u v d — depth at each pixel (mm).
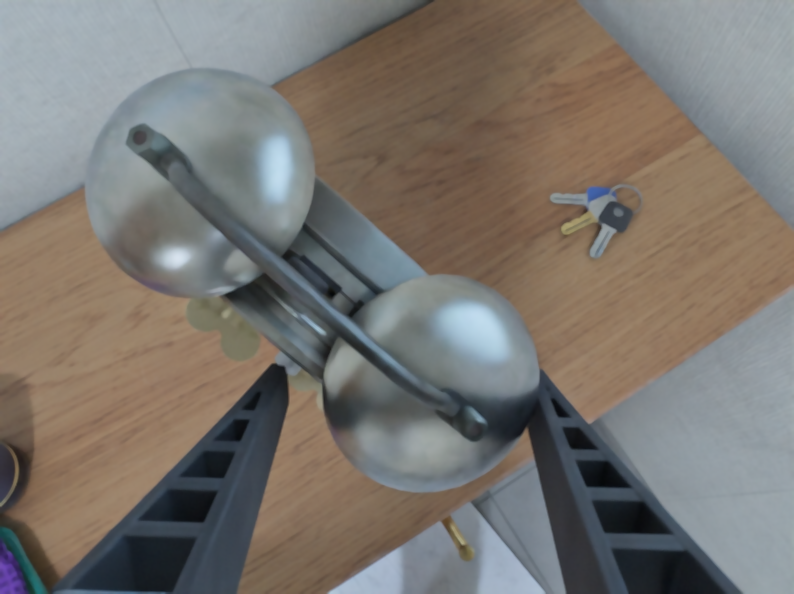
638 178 496
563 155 507
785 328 581
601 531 101
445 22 560
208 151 118
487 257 481
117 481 441
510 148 512
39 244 510
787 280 460
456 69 542
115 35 439
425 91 537
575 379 446
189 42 478
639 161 501
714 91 505
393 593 1212
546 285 471
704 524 1019
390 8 563
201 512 112
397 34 559
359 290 140
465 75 540
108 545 96
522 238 485
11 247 510
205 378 463
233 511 109
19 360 477
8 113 444
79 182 534
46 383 469
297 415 449
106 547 96
